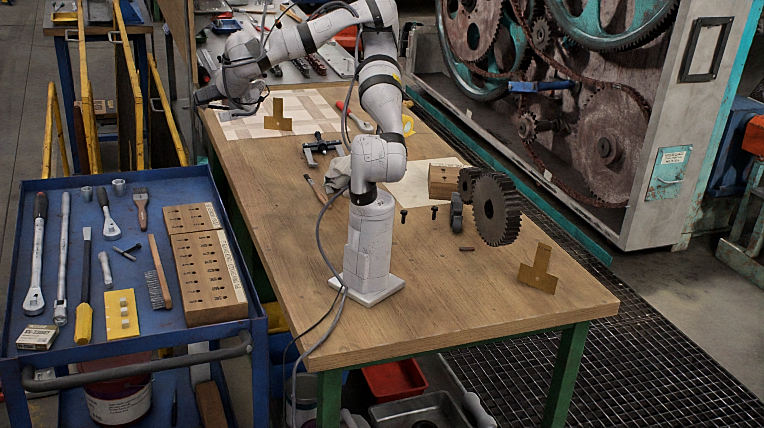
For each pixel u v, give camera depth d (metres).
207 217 1.800
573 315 1.539
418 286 1.570
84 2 3.922
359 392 2.218
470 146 4.508
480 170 1.695
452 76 5.074
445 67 5.519
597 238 3.593
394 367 2.328
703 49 2.920
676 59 2.896
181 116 4.116
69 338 1.414
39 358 1.324
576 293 1.585
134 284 1.587
